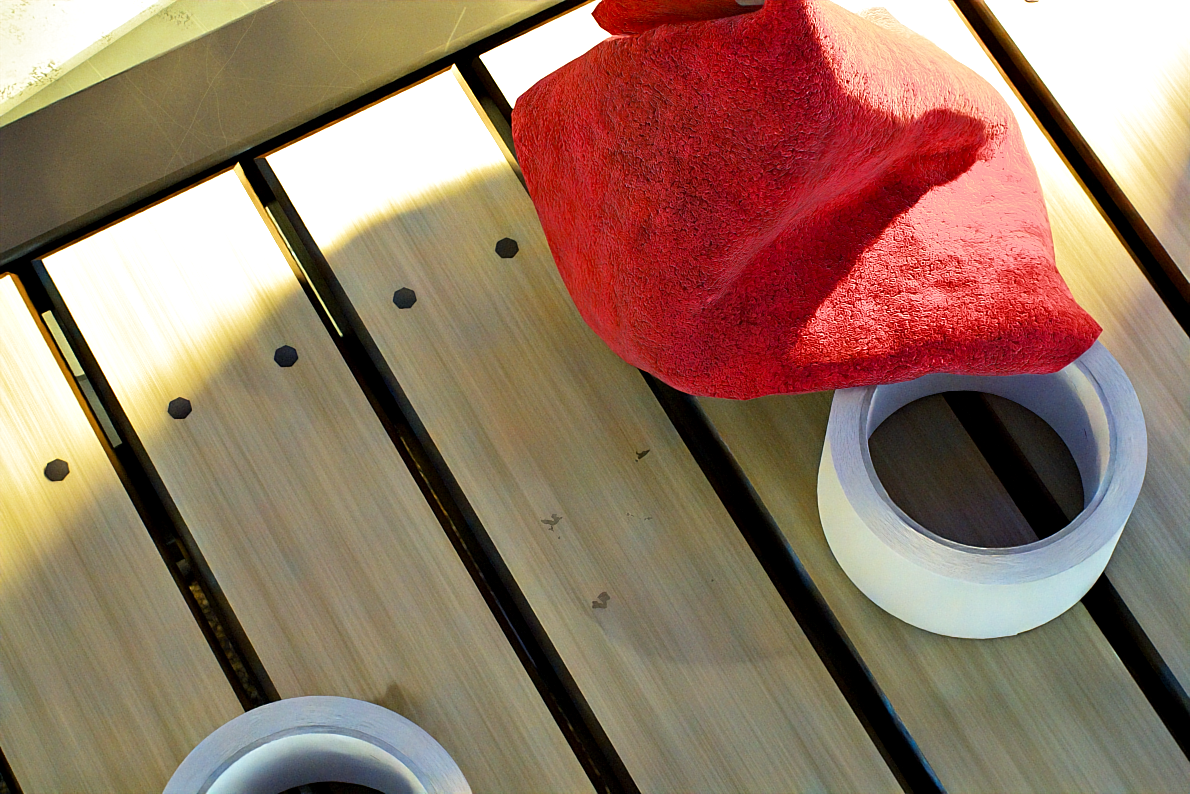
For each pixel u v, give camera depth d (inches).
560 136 37.22
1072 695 36.86
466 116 40.24
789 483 38.02
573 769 36.34
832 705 36.73
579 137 36.83
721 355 36.50
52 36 60.81
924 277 36.69
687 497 37.90
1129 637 37.40
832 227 37.03
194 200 39.63
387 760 34.65
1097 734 36.65
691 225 35.88
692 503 37.86
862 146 35.93
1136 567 37.59
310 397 38.42
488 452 38.12
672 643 37.05
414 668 36.87
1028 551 35.58
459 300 39.05
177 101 40.27
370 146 40.02
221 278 39.14
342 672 36.83
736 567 37.50
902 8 41.08
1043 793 36.32
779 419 38.41
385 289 39.10
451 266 39.26
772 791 36.25
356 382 38.52
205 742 34.39
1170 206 39.81
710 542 37.64
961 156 38.06
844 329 36.37
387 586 37.33
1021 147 38.66
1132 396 36.44
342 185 39.76
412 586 37.33
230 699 36.68
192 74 40.45
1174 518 37.88
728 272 36.26
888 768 36.40
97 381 38.61
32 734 36.46
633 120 35.90
